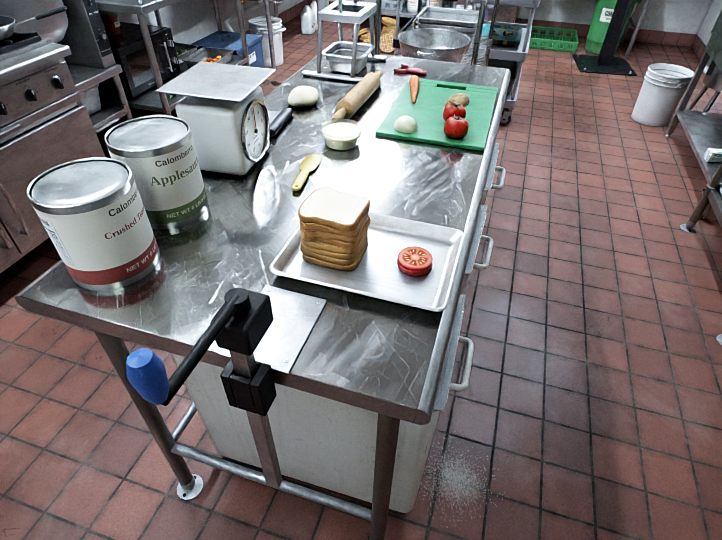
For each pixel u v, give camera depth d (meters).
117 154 0.864
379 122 1.374
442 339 0.761
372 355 0.731
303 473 1.348
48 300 0.811
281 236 0.956
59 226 0.737
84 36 2.451
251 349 0.631
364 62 1.703
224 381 0.693
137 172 0.879
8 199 1.856
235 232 0.964
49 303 0.806
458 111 1.306
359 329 0.771
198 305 0.807
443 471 1.508
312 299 0.816
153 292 0.829
